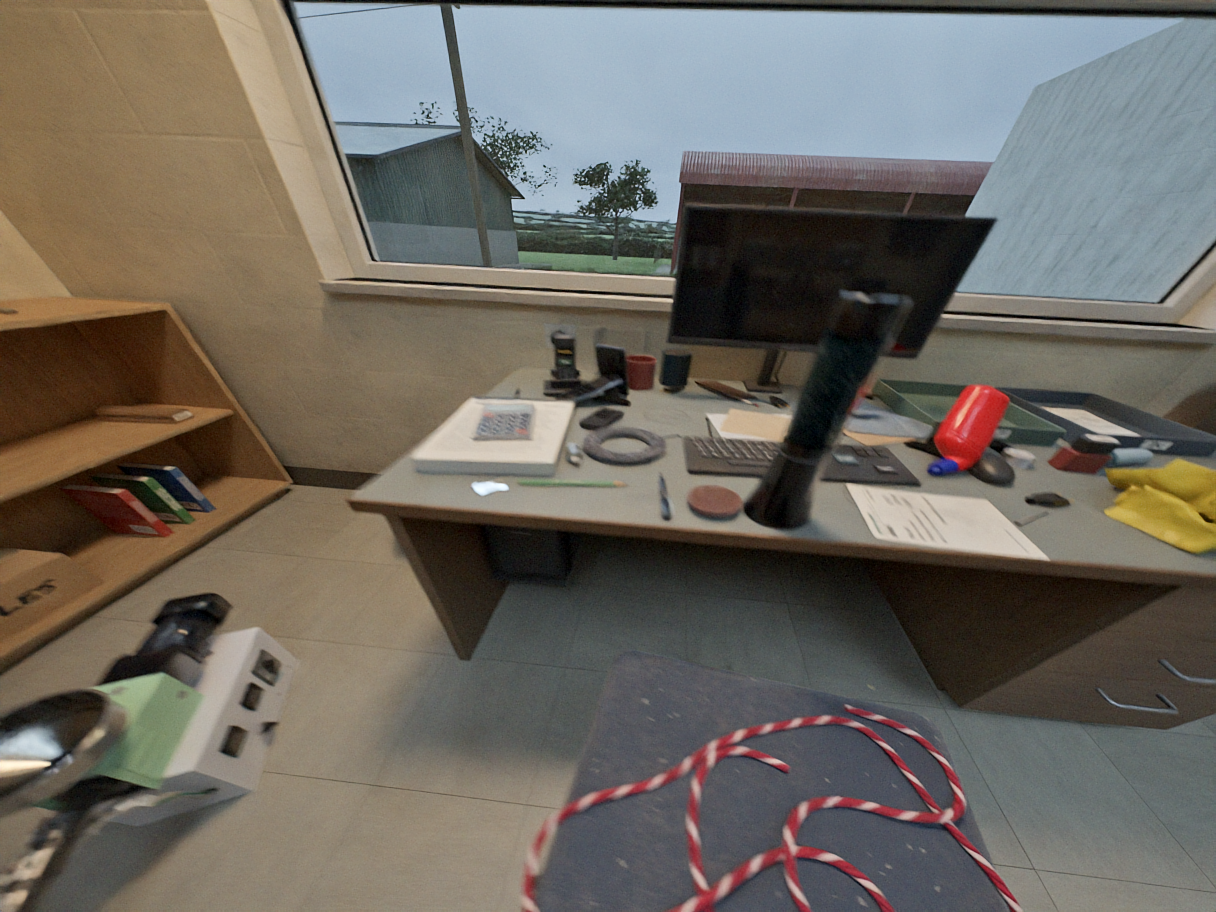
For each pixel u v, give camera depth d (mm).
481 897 654
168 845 692
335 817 735
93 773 548
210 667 794
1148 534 581
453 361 1207
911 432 868
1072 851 738
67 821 533
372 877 669
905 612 1127
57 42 805
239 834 709
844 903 400
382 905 642
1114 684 769
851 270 783
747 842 438
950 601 973
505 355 1178
